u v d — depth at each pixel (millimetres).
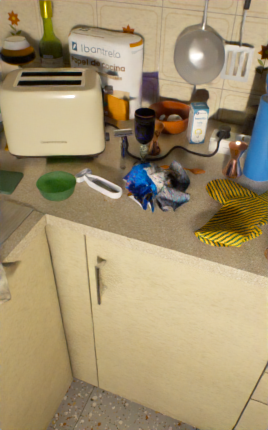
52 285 1000
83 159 1019
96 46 1072
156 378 1154
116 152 1047
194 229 818
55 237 902
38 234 858
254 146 903
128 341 1079
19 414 1023
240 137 1048
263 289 751
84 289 996
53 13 1182
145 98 1244
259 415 1061
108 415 1388
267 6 959
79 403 1419
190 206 876
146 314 960
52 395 1222
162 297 891
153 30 1101
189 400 1163
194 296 845
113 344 1123
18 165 994
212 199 896
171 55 1126
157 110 1177
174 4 1037
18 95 889
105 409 1404
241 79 1049
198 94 1169
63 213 852
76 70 983
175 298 875
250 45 1029
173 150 1058
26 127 938
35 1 1179
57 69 990
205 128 1057
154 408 1296
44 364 1092
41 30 1232
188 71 1136
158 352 1054
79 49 1090
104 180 925
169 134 1126
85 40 1070
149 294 903
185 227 822
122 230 813
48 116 921
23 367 968
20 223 821
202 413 1184
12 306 835
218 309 841
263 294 760
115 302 979
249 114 1048
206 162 1015
